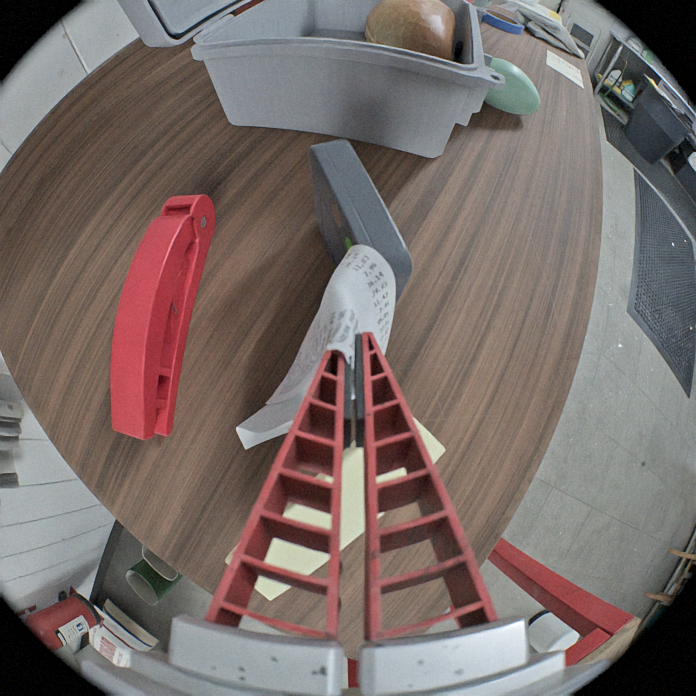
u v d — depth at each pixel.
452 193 0.210
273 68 0.158
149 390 0.146
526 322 0.189
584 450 0.986
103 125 0.245
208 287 0.193
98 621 0.517
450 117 0.170
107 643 0.573
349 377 0.081
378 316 0.124
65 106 0.189
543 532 0.915
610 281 1.155
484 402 0.177
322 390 0.084
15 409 0.310
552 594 0.249
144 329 0.140
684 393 1.016
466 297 0.192
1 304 0.194
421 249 0.199
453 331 0.187
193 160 0.220
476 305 0.191
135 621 0.788
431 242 0.200
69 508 0.554
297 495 0.062
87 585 0.693
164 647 0.759
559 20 0.549
